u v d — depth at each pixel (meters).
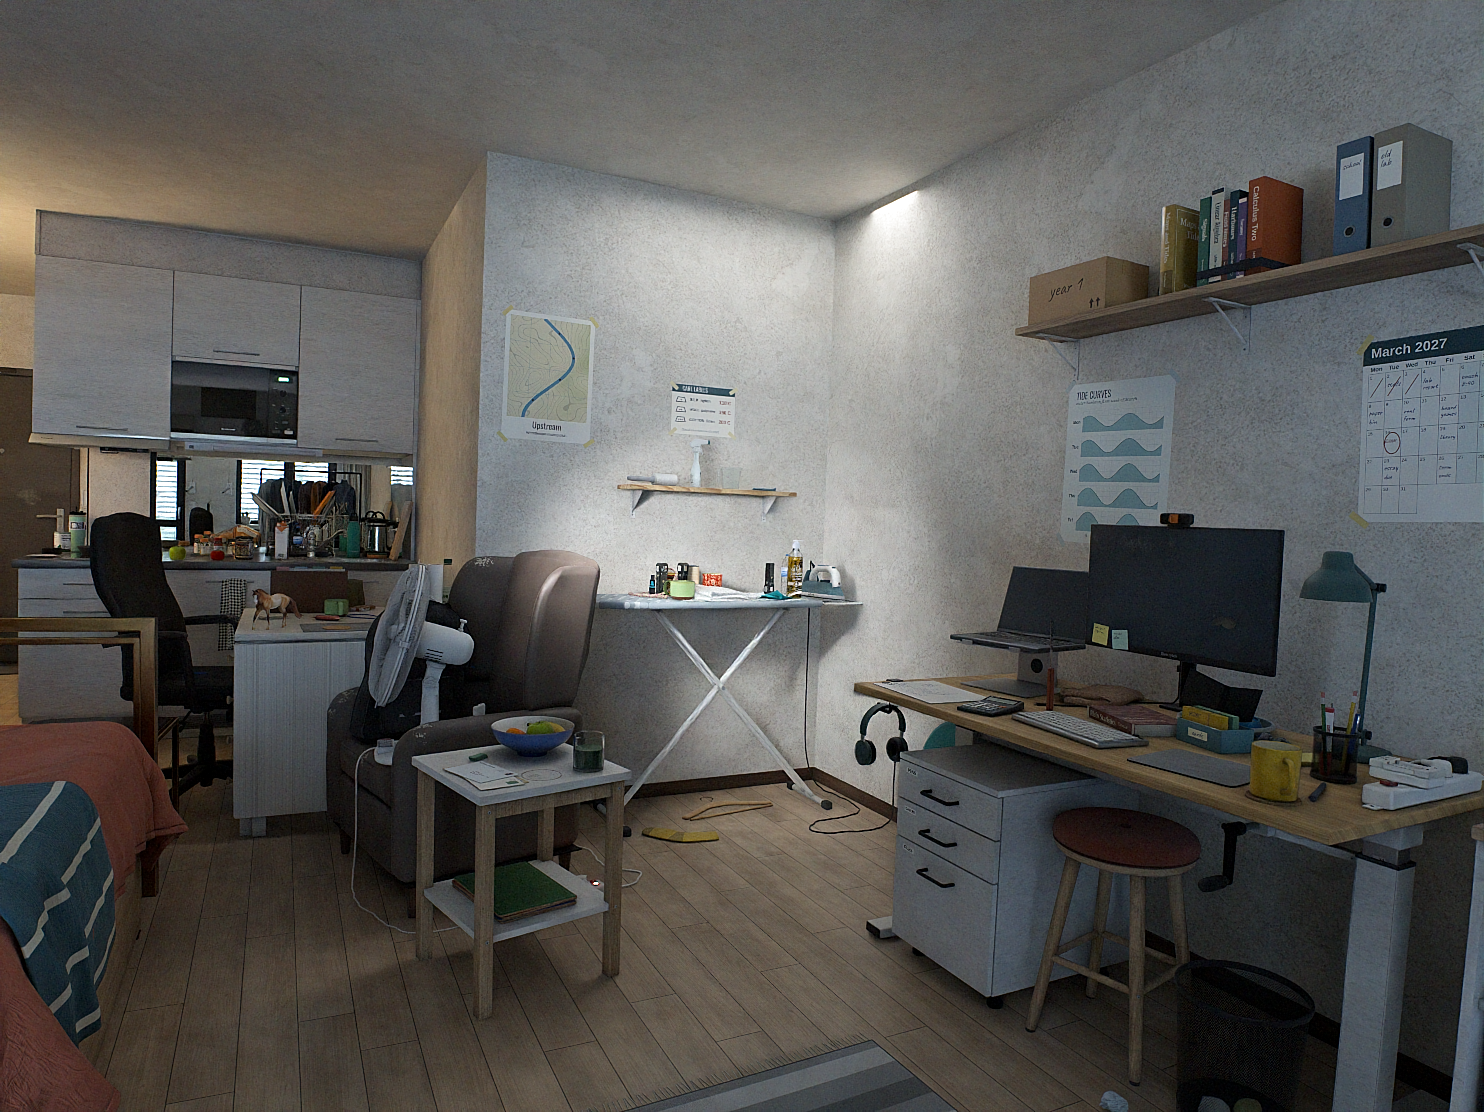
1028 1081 1.994
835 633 4.185
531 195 3.609
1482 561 1.904
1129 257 2.745
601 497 3.803
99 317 4.487
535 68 2.846
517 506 3.652
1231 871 1.676
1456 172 1.949
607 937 2.394
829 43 2.635
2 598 6.326
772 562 4.174
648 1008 2.250
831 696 4.207
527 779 2.274
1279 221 2.203
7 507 6.312
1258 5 2.325
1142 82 2.702
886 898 2.973
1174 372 2.600
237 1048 1.995
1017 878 2.266
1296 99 2.276
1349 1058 1.746
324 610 3.805
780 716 4.235
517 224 3.591
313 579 3.917
